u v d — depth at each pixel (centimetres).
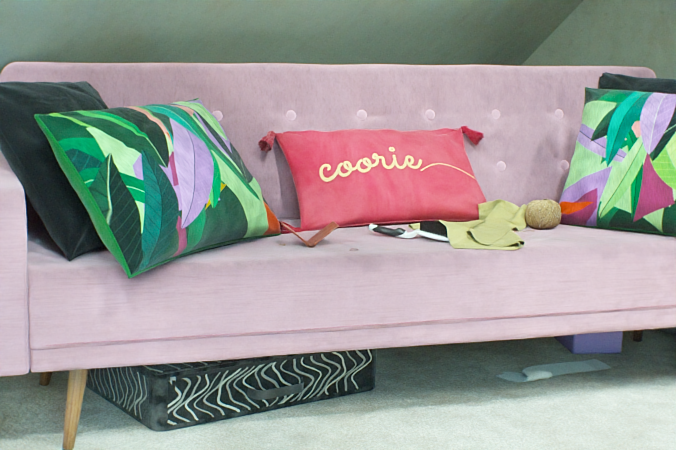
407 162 315.5
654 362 344.1
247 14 337.9
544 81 350.0
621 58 390.4
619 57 391.0
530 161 344.7
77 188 258.0
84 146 256.6
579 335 347.7
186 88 316.5
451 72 341.1
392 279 279.0
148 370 279.0
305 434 282.0
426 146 322.2
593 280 296.2
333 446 275.3
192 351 267.2
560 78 351.9
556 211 313.1
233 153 288.2
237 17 337.4
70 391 266.1
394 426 288.8
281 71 325.3
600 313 299.1
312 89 327.5
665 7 374.8
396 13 365.9
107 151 257.6
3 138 268.0
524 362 340.4
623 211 311.0
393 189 311.4
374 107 332.9
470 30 391.4
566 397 312.8
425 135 327.5
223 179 274.0
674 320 306.4
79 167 256.4
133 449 269.7
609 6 392.5
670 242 304.9
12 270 251.2
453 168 320.9
